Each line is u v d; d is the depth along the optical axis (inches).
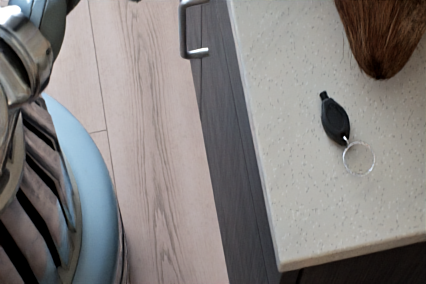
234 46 44.38
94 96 75.08
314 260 37.51
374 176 37.99
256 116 38.56
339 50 39.39
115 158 73.77
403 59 37.34
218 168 62.24
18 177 46.46
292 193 37.74
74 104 74.88
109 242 62.73
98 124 74.48
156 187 73.22
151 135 74.32
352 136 38.42
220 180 62.14
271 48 39.36
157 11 77.12
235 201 54.75
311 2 39.95
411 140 38.42
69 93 75.11
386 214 37.59
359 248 37.39
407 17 36.52
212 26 52.55
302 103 38.75
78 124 65.15
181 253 71.90
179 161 73.81
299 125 38.49
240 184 50.81
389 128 38.54
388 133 38.48
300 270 40.97
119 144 74.08
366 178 37.96
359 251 37.76
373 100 38.84
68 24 76.67
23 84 29.23
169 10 77.16
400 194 37.81
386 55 36.94
